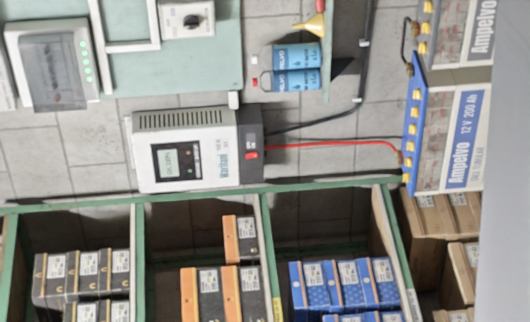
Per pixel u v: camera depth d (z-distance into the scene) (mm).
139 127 3340
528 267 106
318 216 3887
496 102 113
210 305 3292
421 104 3160
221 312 3271
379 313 3266
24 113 3364
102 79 3233
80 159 3543
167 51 3206
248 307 3290
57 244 3858
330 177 3733
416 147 3286
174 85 3311
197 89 3333
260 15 3162
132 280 3342
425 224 3523
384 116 3533
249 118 3366
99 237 3853
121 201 3602
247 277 3377
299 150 3615
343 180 3659
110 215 3769
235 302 3300
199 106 3415
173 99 3381
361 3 3167
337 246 3928
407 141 3425
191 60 3241
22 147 3475
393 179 3658
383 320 3245
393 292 3323
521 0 102
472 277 3359
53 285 3358
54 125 3415
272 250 3430
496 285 119
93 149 3514
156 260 3884
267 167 3662
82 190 3657
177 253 3939
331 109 3484
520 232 108
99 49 3143
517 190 108
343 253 3925
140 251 3436
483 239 123
